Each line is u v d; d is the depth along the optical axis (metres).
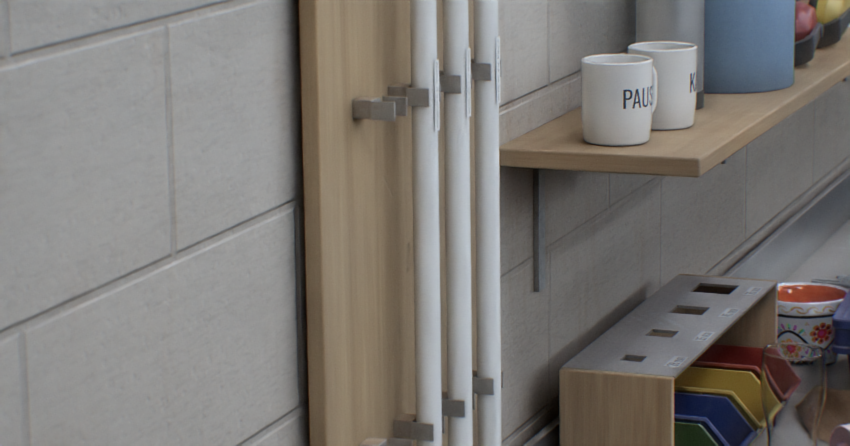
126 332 1.998
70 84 1.887
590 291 3.198
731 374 3.282
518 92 2.878
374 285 2.414
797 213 4.264
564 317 3.100
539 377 3.020
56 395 1.897
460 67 2.481
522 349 2.951
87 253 1.928
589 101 2.805
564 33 3.027
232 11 2.145
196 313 2.115
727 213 3.860
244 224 2.195
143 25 1.992
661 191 3.491
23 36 1.818
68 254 1.900
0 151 1.797
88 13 1.907
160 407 2.063
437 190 2.429
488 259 2.608
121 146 1.970
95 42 1.920
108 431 1.980
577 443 2.962
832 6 3.634
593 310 3.216
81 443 1.939
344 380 2.357
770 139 4.104
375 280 2.415
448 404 2.553
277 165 2.253
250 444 2.237
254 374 2.235
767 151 4.089
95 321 1.948
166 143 2.043
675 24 3.016
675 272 3.590
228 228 2.164
